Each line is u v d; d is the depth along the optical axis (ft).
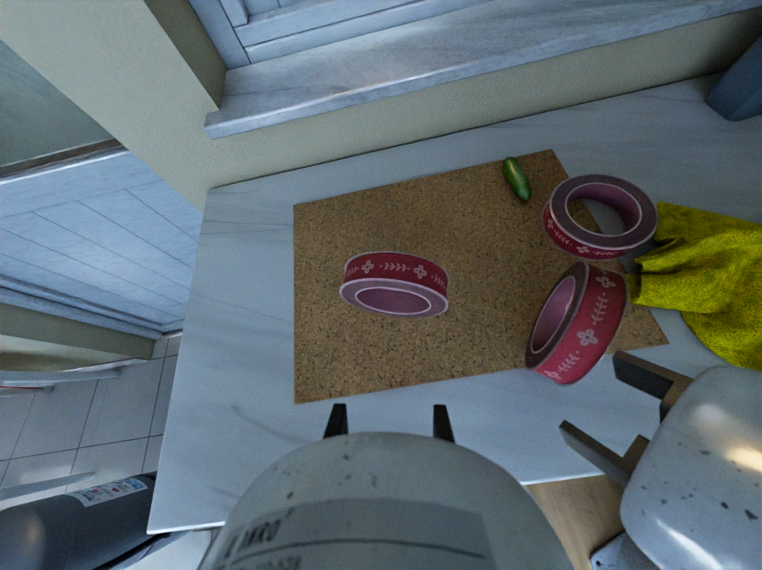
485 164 1.258
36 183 1.767
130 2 0.838
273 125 1.240
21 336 2.890
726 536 0.223
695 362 0.828
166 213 2.212
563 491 1.148
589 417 0.810
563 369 0.657
